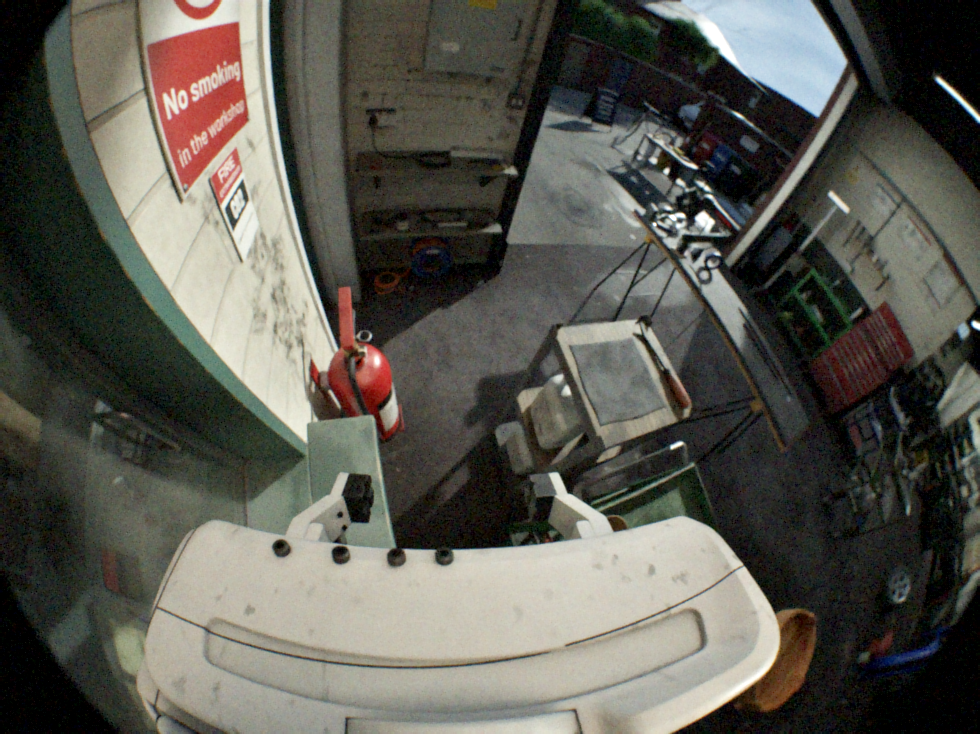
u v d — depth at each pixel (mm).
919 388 2314
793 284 2871
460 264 2300
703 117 5914
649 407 782
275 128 366
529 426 1138
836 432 2207
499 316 2089
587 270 2576
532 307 2196
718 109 5442
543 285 2349
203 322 215
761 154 4821
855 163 1615
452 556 83
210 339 227
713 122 5737
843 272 2158
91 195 67
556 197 3230
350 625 57
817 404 2370
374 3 775
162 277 153
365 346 593
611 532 103
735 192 5398
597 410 748
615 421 739
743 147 5207
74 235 69
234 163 251
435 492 1397
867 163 1461
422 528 1287
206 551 62
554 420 965
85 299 101
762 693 606
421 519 1310
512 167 1541
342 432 515
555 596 72
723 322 1409
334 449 494
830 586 1164
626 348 884
